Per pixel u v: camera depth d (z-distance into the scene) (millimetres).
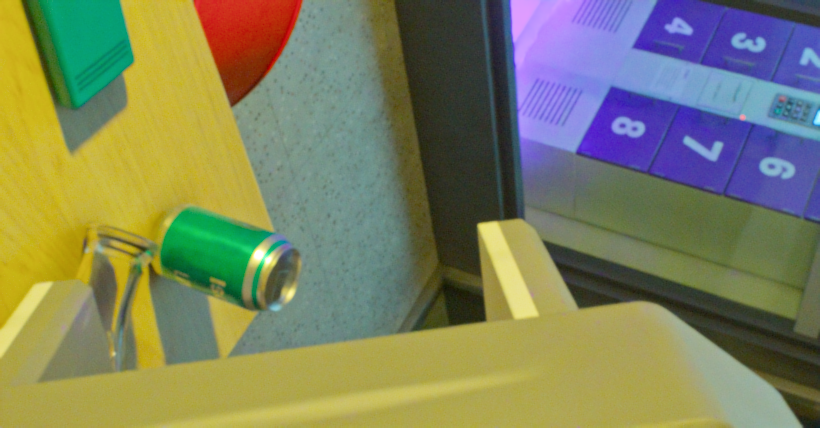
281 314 3268
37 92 721
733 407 102
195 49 866
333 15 3007
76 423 106
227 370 112
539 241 171
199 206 900
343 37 3097
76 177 783
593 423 97
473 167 3768
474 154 3709
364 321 3863
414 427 99
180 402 107
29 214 750
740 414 102
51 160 754
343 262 3555
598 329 111
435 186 3963
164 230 873
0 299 749
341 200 3403
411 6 3289
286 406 105
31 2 683
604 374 104
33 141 732
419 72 3510
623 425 96
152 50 817
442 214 4083
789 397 3864
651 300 3951
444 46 3359
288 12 1381
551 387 103
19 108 711
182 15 837
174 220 875
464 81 3442
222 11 1241
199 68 878
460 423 99
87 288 175
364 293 3788
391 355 111
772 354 3792
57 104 742
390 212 3780
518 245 165
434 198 4026
